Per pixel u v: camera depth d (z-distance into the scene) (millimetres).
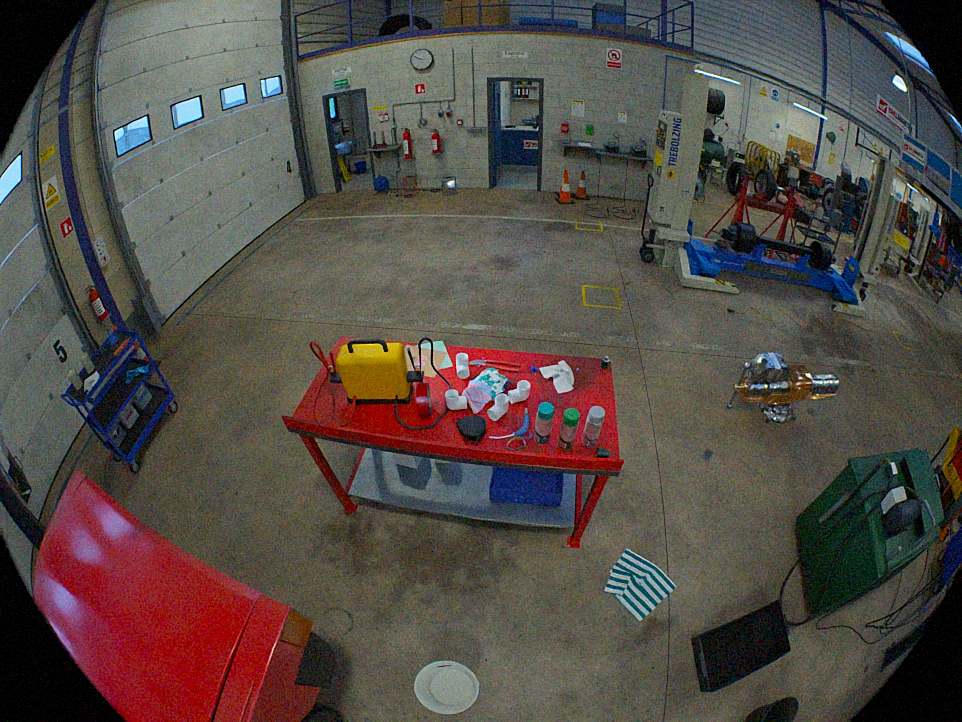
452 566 2000
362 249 5097
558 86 5503
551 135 6104
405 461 2307
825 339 3463
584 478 2440
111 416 2046
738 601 1622
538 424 1529
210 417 2809
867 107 6299
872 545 1015
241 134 4755
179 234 4008
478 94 5793
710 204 6794
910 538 877
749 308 3926
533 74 5429
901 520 902
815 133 7985
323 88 5874
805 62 6497
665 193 3942
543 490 2189
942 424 2089
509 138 7491
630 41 4705
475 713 1307
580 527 1901
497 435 1642
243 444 2619
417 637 1655
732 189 7479
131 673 426
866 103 6200
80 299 2490
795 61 6651
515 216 5825
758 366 2492
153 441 2538
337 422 1695
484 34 5047
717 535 2003
